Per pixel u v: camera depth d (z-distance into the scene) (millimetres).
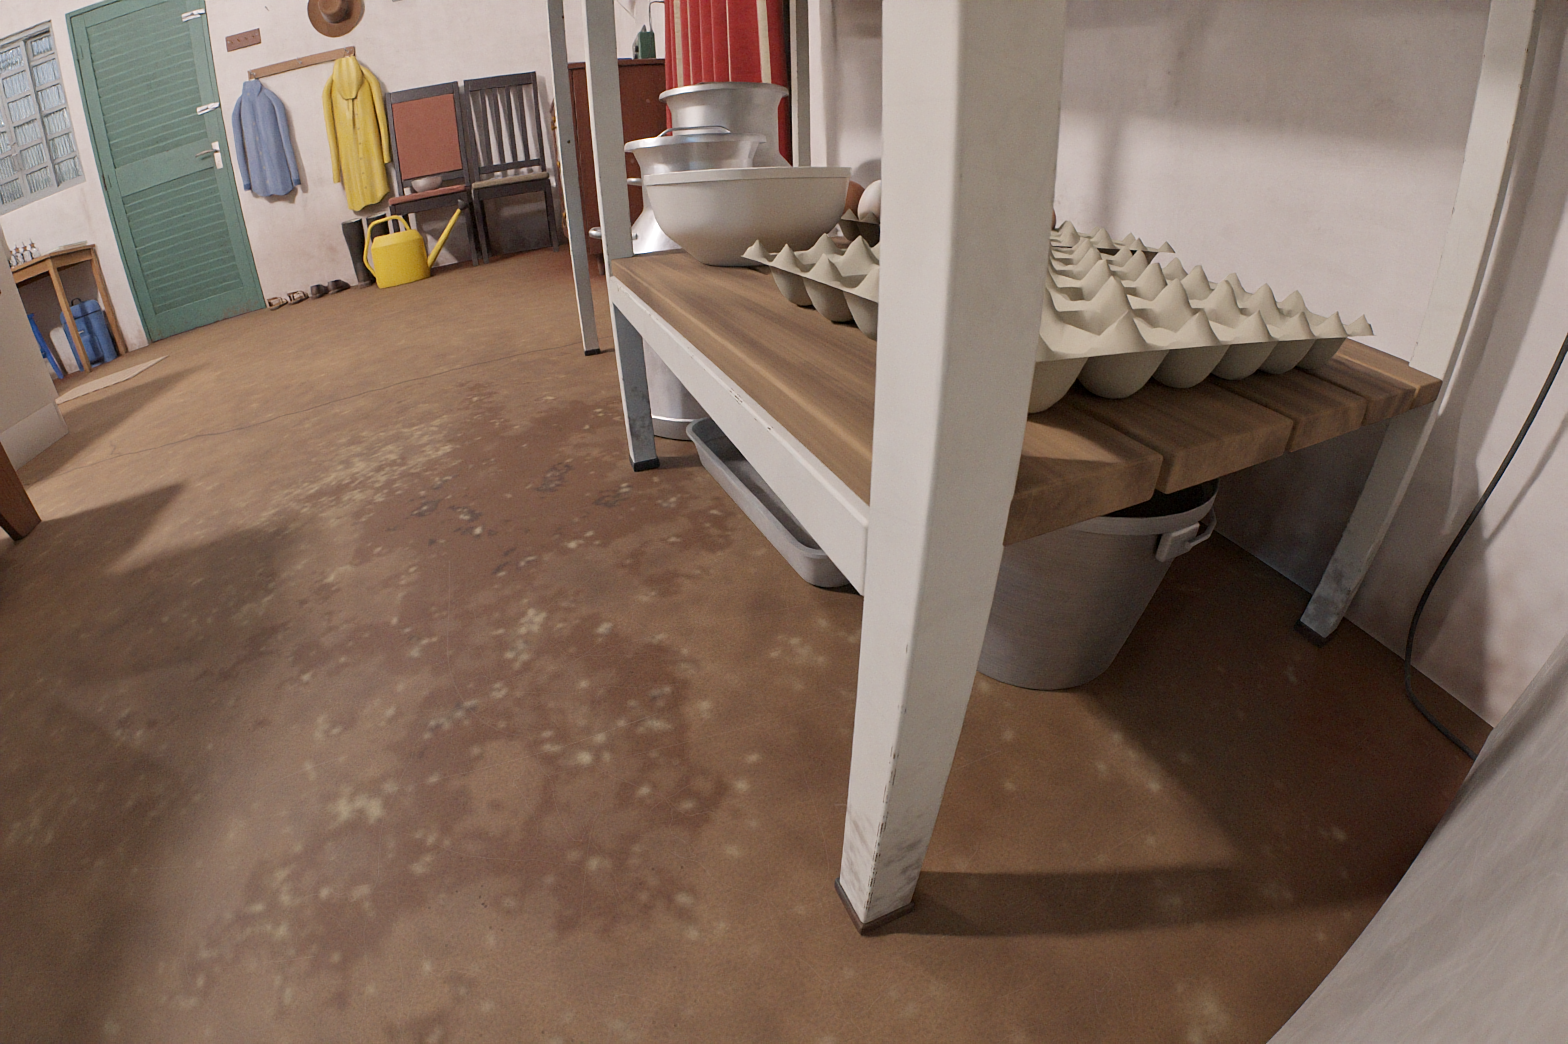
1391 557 421
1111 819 339
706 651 487
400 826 340
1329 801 319
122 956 223
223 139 2383
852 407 216
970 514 158
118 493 809
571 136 991
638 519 661
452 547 622
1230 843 310
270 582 569
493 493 724
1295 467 504
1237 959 249
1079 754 384
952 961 276
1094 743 391
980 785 371
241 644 481
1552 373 242
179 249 2562
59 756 337
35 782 310
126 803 316
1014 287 128
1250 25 391
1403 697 382
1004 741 400
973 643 189
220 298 2808
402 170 2874
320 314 2283
